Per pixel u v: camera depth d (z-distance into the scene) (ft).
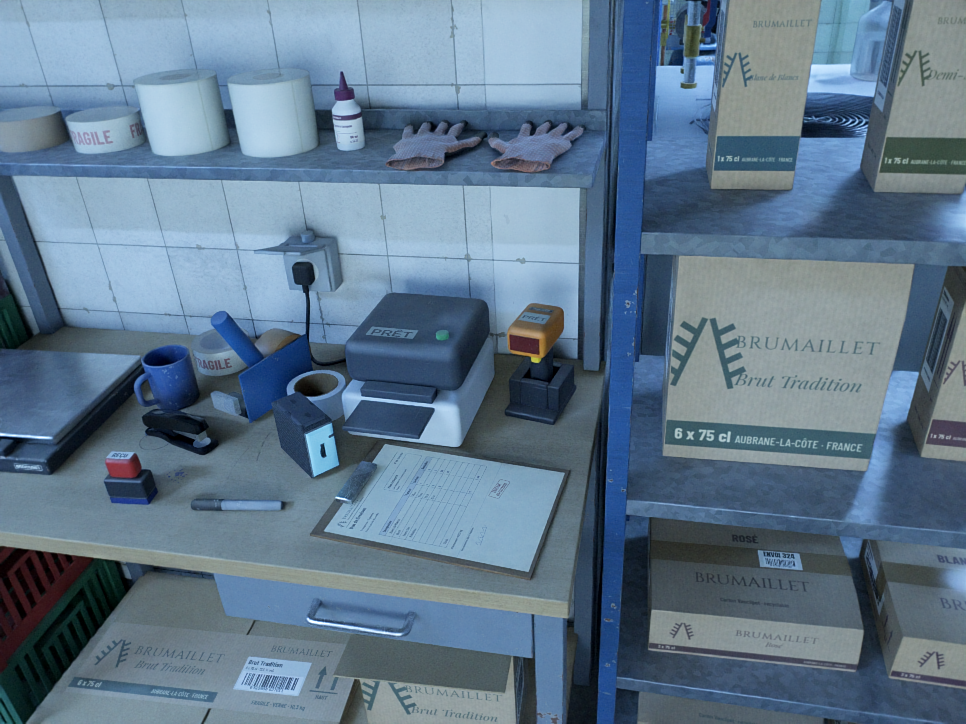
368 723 5.071
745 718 4.823
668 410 3.795
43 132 4.183
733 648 4.329
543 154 3.505
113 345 5.344
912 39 2.954
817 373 3.554
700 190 3.376
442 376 4.049
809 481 3.727
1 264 5.497
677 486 3.738
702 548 4.654
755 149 3.264
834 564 4.500
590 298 4.541
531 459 4.072
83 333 5.516
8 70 4.731
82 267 5.368
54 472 4.159
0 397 4.517
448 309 4.377
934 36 2.935
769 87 3.135
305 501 3.868
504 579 3.372
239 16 4.289
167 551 3.611
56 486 4.057
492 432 4.290
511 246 4.652
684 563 4.562
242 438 4.347
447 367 4.014
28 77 4.728
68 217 5.183
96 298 5.480
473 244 4.695
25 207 5.212
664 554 4.626
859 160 3.629
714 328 3.535
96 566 6.572
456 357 4.004
